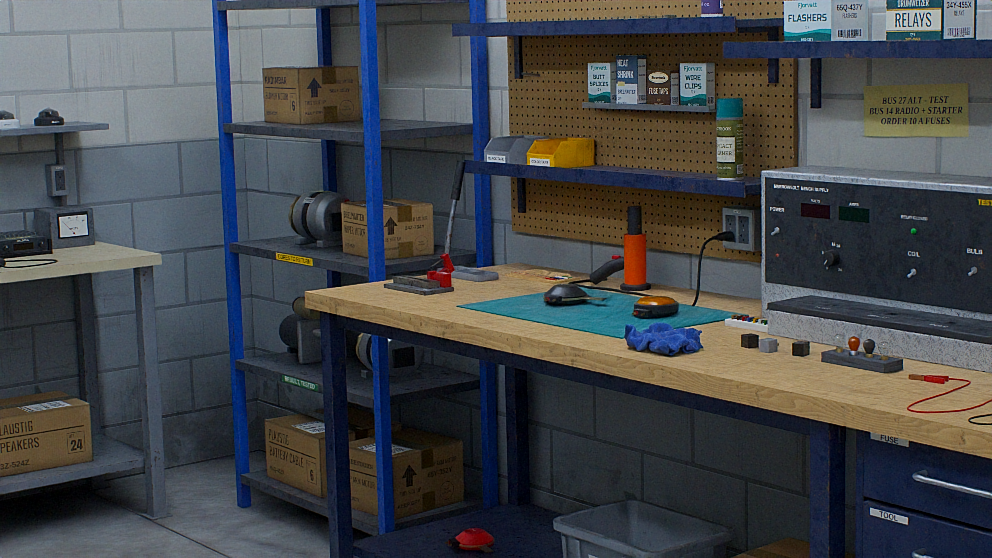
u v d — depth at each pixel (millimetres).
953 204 3638
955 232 3642
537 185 5040
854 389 3320
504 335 4026
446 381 5316
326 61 5856
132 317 6229
